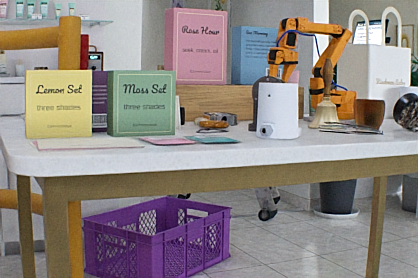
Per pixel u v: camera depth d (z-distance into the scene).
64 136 0.947
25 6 2.666
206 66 1.362
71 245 1.909
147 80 0.986
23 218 1.301
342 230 3.061
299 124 1.311
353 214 3.305
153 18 6.285
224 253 2.542
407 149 0.989
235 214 3.441
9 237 2.443
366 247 2.726
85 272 2.320
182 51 1.328
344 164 1.002
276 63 1.298
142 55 6.689
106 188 0.817
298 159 0.884
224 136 1.012
